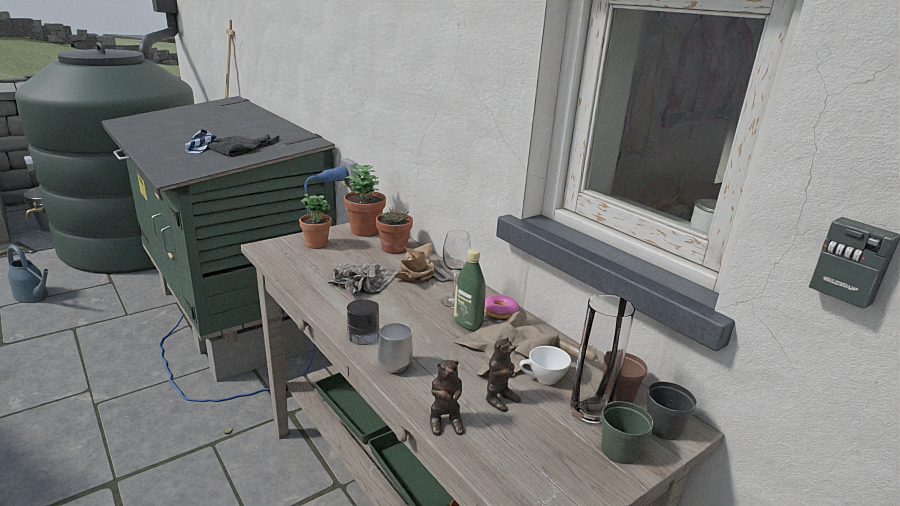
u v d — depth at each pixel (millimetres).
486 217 1764
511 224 1613
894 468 1006
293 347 2833
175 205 2265
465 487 1107
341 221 2626
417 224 2101
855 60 921
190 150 2465
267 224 2452
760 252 1110
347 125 2367
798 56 988
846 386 1037
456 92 1749
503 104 1598
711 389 1264
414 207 2094
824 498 1114
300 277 1818
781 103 1026
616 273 1355
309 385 2286
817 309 1048
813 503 1134
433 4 1751
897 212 918
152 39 3770
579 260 1435
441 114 1840
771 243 1091
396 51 1966
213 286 2409
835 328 1031
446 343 1523
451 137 1818
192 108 3120
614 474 1136
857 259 941
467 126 1746
